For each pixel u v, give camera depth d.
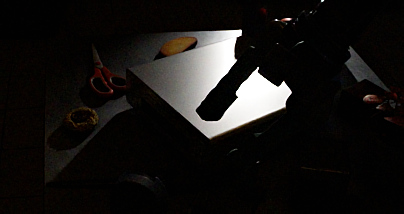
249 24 1.128
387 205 0.809
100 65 1.067
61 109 0.948
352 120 0.989
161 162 0.854
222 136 0.796
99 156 0.852
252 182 0.788
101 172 0.822
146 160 0.854
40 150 2.226
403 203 0.815
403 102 0.808
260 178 0.841
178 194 0.797
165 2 3.574
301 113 0.518
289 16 3.562
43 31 3.006
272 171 0.857
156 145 0.888
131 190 0.605
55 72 1.048
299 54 0.476
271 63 0.440
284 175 0.851
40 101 2.519
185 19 3.379
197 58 0.977
